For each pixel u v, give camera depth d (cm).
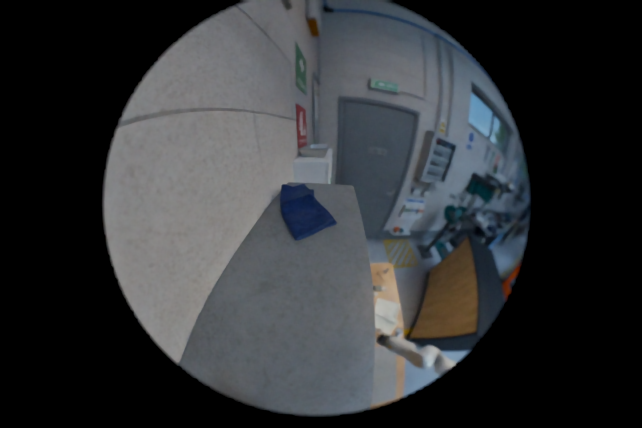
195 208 9.8
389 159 112.4
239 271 13.8
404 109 75.1
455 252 72.7
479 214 91.6
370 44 40.0
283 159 35.8
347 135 107.2
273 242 19.2
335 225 22.8
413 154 101.0
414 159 103.8
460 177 92.2
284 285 13.0
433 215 141.1
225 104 10.5
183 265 7.0
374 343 6.0
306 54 32.8
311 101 61.1
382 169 121.1
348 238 19.9
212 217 12.6
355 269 14.8
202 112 7.7
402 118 82.4
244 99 13.7
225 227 15.2
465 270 43.2
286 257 16.8
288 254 17.3
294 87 32.2
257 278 13.4
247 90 13.4
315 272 14.8
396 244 175.7
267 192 28.4
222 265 13.6
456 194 108.4
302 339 7.2
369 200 148.7
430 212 139.3
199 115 7.4
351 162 123.9
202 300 8.0
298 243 19.2
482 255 35.1
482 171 67.9
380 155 112.3
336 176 135.5
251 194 22.0
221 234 14.3
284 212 24.3
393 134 95.3
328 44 47.9
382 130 96.1
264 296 11.3
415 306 82.2
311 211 24.7
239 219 18.7
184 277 6.7
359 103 84.9
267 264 15.5
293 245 18.9
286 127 33.9
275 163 30.9
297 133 44.7
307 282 13.5
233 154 15.5
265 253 17.2
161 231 5.1
